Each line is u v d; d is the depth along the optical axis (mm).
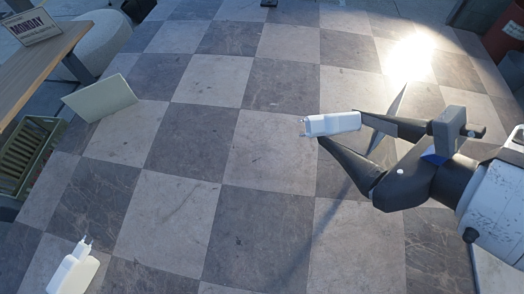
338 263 354
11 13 2417
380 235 375
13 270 331
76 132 492
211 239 378
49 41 599
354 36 661
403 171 201
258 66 587
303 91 543
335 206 405
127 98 508
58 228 376
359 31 676
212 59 605
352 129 313
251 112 512
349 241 372
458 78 579
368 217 393
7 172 1123
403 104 525
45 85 1631
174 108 522
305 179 433
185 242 374
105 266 346
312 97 533
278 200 414
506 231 125
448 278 329
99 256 354
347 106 520
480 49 659
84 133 491
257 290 335
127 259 355
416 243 363
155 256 360
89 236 371
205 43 644
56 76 1690
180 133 487
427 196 199
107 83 447
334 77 567
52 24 580
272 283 341
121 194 416
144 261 354
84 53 1434
